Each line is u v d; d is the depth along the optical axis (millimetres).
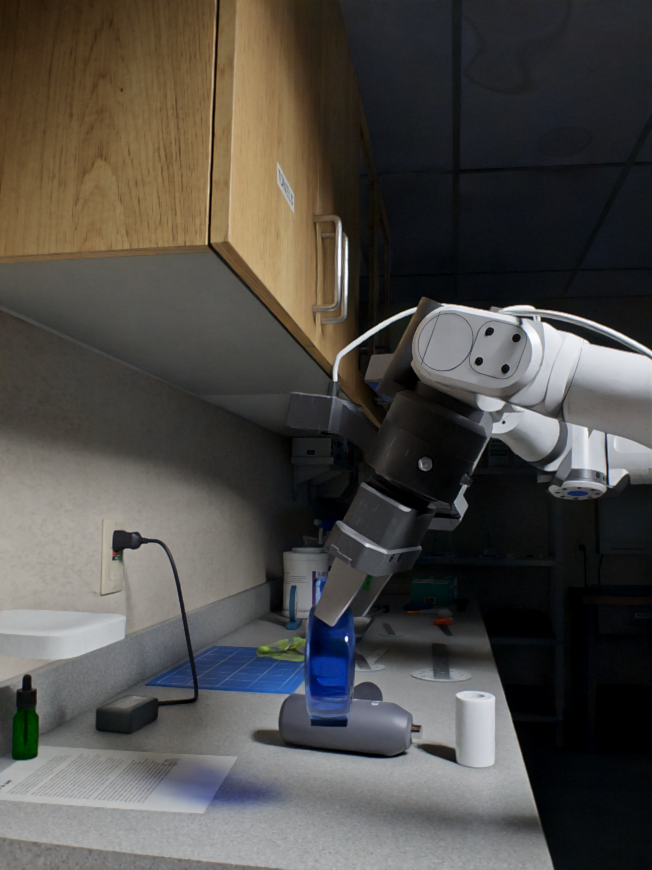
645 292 4203
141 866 607
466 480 649
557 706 3789
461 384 603
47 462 979
